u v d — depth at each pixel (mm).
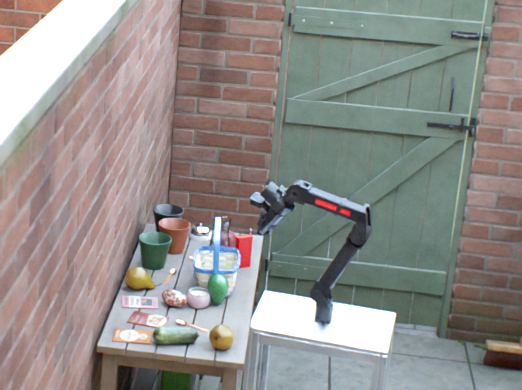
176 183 5589
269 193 4136
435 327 5754
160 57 4780
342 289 5643
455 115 5314
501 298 5555
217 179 5562
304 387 5125
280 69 5374
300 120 5408
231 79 5414
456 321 5615
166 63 5004
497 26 5199
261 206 4197
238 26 5338
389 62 5305
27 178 2611
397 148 5413
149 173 4798
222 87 5432
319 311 4190
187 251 4498
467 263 5526
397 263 5571
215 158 5533
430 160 5390
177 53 5402
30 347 2833
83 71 3162
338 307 4326
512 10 5173
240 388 4641
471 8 5193
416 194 5464
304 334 4108
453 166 5405
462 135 5336
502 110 5305
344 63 5331
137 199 4505
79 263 3378
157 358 3739
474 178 5407
